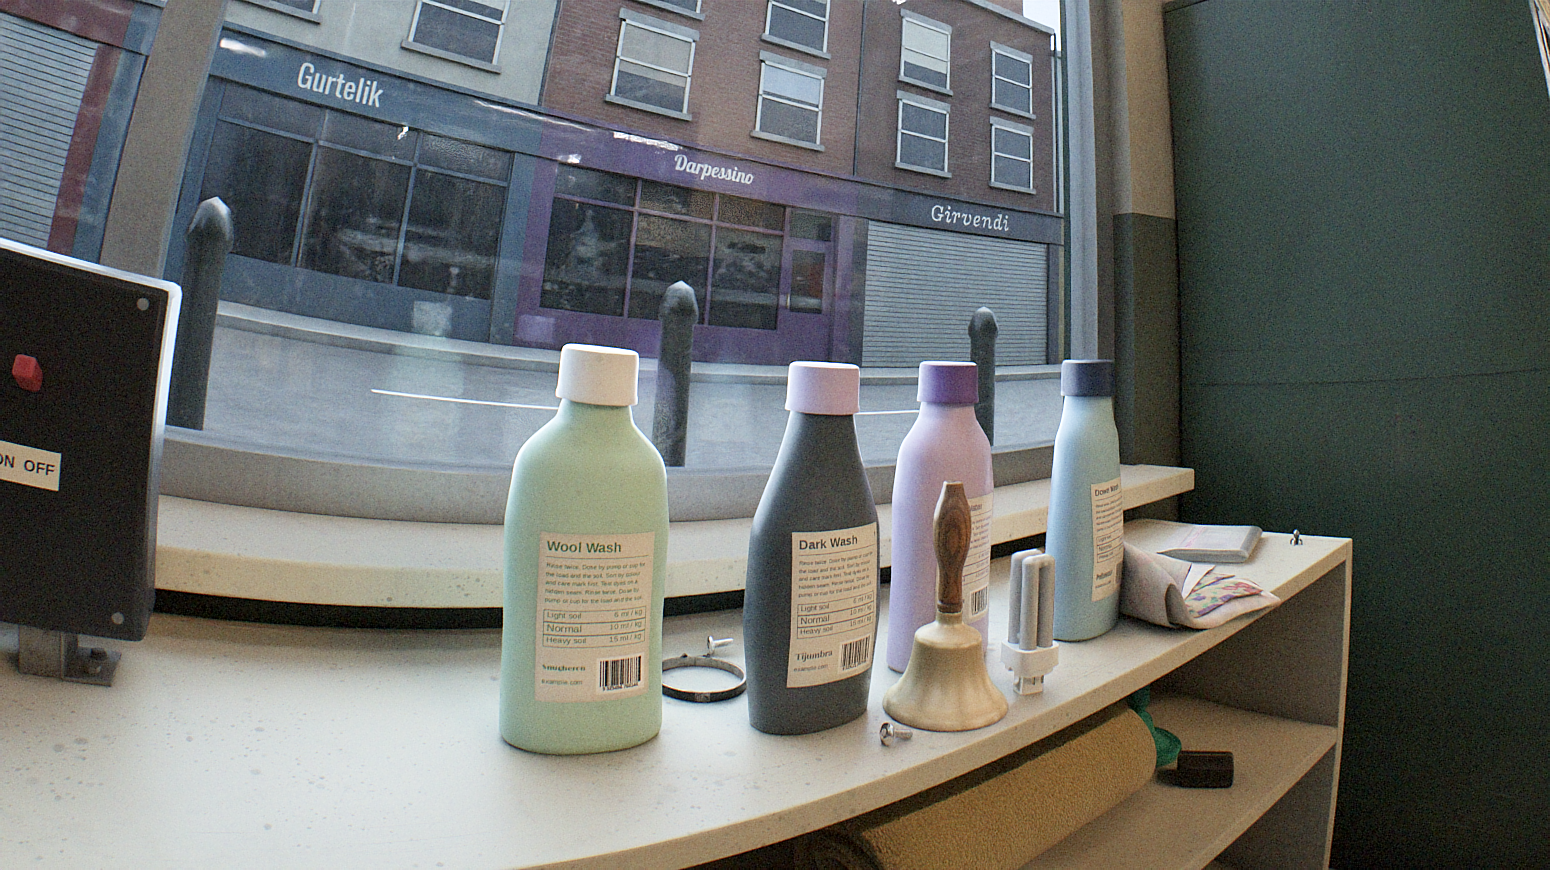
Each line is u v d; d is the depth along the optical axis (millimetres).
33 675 202
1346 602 720
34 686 195
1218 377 1125
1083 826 531
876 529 463
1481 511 780
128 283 307
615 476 392
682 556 555
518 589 347
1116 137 1263
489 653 422
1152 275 1195
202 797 184
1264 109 1209
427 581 419
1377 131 1059
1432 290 931
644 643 367
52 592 224
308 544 403
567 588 353
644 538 388
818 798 309
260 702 275
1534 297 826
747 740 366
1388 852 651
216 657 300
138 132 461
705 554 568
